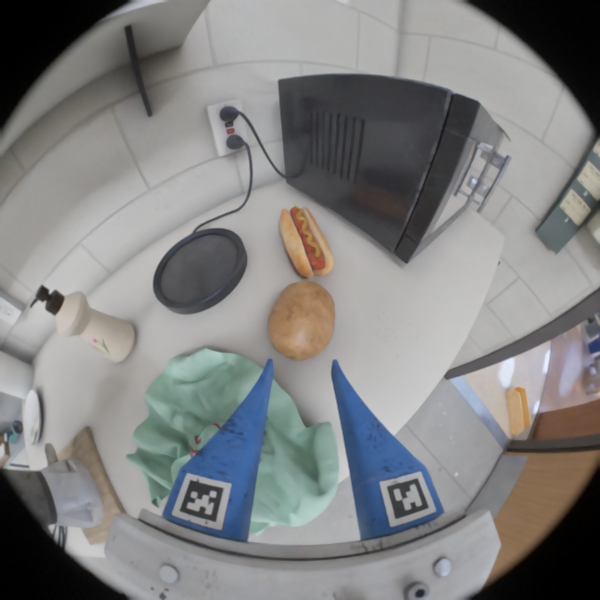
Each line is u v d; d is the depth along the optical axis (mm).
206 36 101
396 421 182
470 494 511
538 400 690
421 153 154
